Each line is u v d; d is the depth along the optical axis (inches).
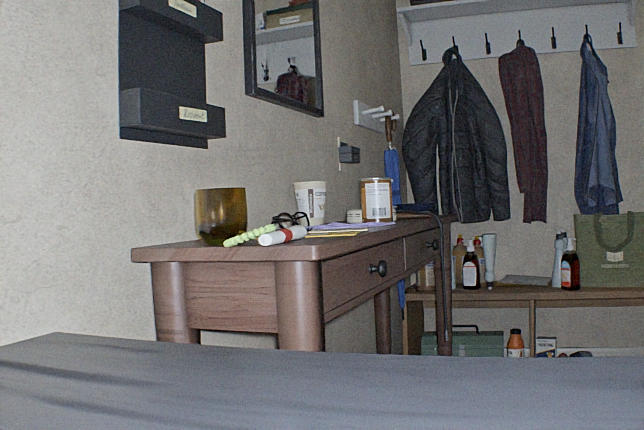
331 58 76.03
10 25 28.42
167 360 15.25
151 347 16.80
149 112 37.45
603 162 94.23
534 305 94.05
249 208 53.97
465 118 104.57
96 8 34.92
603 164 94.20
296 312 32.53
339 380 13.00
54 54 31.64
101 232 35.44
